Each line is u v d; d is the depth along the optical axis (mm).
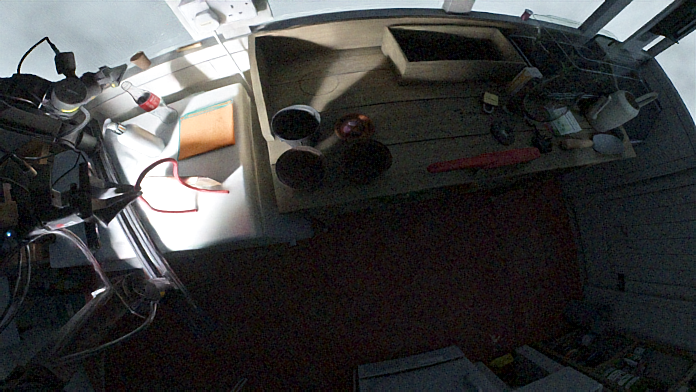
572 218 1303
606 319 971
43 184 150
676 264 607
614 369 654
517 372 1120
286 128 459
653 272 740
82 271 1194
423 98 501
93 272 1269
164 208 476
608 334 965
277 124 423
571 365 816
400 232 1308
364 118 477
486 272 1266
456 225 1311
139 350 1182
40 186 147
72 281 1117
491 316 1222
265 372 1178
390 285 1263
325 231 1312
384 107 497
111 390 1104
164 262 448
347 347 1207
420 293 1254
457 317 1227
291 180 457
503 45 460
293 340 1215
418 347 1202
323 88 507
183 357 1184
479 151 480
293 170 460
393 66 496
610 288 1027
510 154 415
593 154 481
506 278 1257
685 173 529
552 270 1257
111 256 458
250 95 689
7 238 434
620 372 610
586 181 1120
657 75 493
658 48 422
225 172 487
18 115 243
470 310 1232
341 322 1232
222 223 469
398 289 1259
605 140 476
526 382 1015
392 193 466
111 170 473
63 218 202
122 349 1177
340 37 481
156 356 1179
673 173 591
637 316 779
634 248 868
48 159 516
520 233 1299
